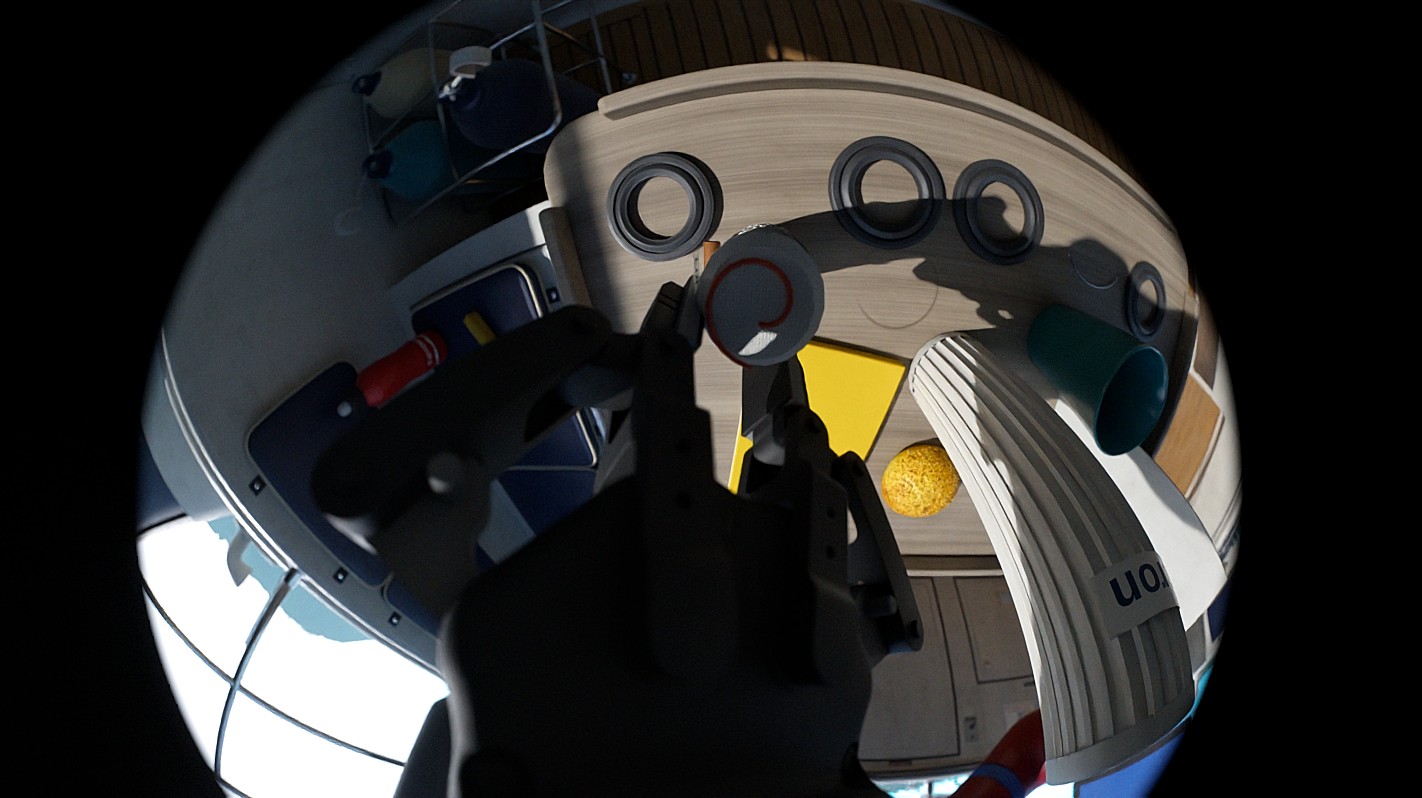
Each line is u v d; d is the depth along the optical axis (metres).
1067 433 0.088
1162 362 0.055
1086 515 0.065
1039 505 0.086
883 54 0.258
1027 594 0.084
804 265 0.066
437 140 0.303
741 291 0.073
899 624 0.072
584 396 0.070
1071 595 0.062
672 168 0.146
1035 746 0.238
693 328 0.077
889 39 0.214
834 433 0.245
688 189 0.154
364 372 0.382
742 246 0.066
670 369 0.065
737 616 0.050
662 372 0.063
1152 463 0.085
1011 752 0.264
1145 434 0.084
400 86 0.174
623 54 0.374
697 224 0.169
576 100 0.339
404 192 0.354
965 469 0.137
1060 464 0.082
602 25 0.299
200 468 0.260
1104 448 0.106
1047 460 0.087
